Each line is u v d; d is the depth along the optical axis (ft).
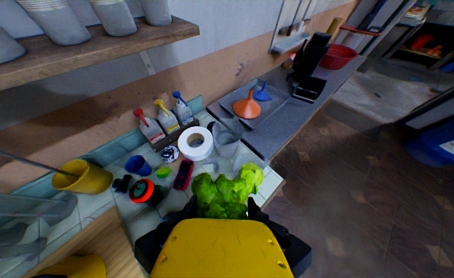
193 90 2.010
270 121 2.193
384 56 9.727
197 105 2.231
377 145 5.178
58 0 0.617
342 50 3.330
